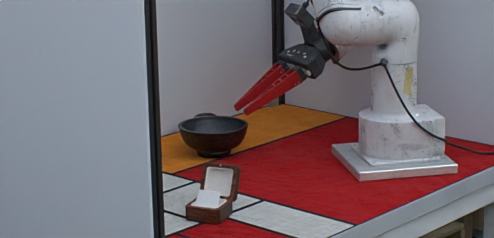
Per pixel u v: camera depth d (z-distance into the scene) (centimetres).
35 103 163.8
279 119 248.0
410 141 209.9
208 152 221.1
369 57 242.4
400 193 200.6
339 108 250.5
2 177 173.0
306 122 245.3
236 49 249.1
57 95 160.1
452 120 231.8
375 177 207.3
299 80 226.6
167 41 234.1
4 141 170.8
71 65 156.8
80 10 153.2
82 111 157.2
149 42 147.3
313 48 228.4
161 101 235.6
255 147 228.6
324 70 251.1
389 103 210.3
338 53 230.1
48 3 157.4
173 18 234.3
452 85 230.1
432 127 210.1
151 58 148.6
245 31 250.2
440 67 231.2
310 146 228.6
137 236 154.8
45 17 158.4
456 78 229.2
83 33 153.7
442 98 232.3
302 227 185.8
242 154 224.3
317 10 207.8
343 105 249.6
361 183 206.2
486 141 227.5
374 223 189.4
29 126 165.9
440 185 204.2
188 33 238.0
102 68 152.6
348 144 223.2
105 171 156.5
